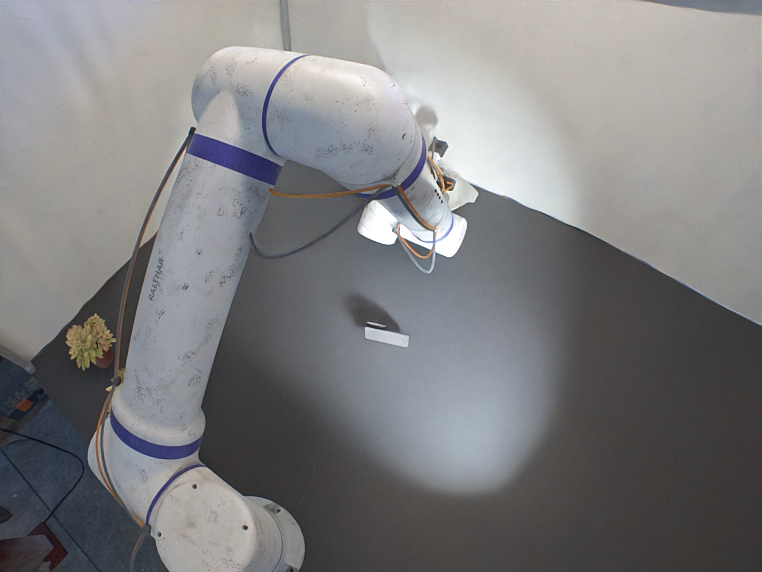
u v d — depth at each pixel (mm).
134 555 477
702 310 1041
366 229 1009
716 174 833
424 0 942
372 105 388
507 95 1042
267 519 566
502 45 938
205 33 961
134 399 488
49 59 663
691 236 986
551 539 693
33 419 1458
